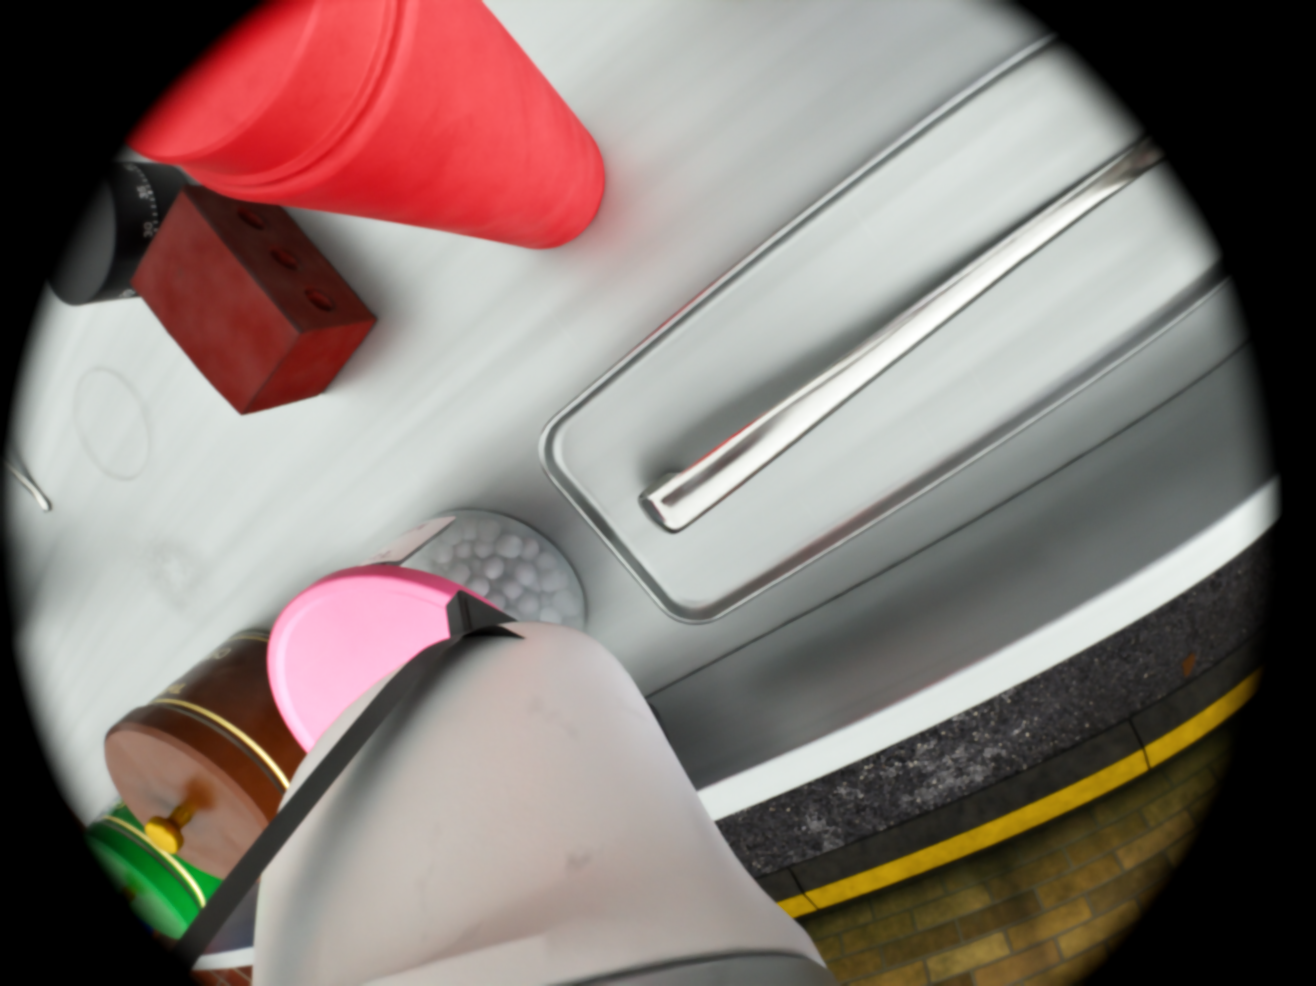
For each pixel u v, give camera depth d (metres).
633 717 0.070
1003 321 0.206
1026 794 1.325
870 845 1.470
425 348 0.241
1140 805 1.242
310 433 0.264
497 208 0.134
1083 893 1.177
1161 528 0.166
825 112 0.190
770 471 0.241
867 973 1.376
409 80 0.072
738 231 0.209
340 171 0.077
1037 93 0.173
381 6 0.064
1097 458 0.215
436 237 0.223
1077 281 0.196
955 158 0.187
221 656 0.293
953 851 1.408
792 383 0.226
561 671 0.072
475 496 0.266
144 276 0.191
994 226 0.194
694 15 0.182
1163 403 0.210
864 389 0.223
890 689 0.195
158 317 0.197
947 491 0.238
